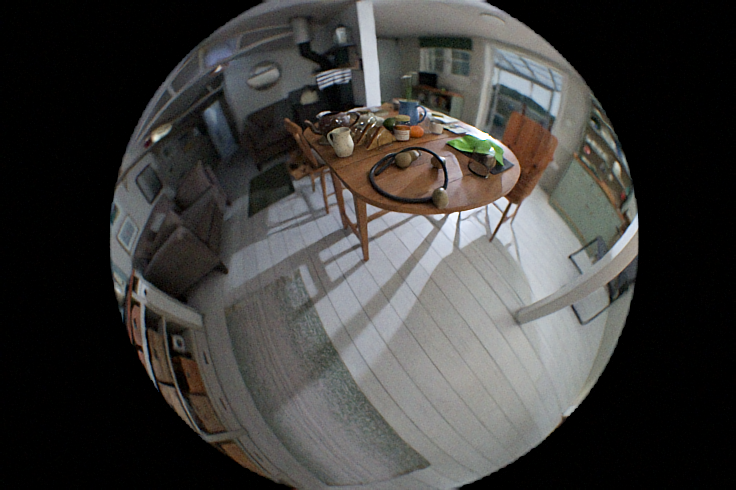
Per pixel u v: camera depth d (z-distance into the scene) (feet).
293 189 5.493
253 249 4.198
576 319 1.949
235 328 2.870
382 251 3.938
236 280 3.649
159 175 2.506
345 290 3.466
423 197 1.398
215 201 4.066
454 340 2.695
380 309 3.203
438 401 1.991
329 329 3.009
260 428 1.318
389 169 1.649
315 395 2.163
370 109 3.074
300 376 2.391
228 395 1.695
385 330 2.960
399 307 3.199
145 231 1.420
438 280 3.443
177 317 1.756
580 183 2.554
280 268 3.822
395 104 2.914
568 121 1.983
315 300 3.360
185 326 1.922
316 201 5.039
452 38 3.355
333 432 1.624
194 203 3.783
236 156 9.356
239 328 2.879
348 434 1.611
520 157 2.688
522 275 3.214
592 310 1.715
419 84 7.623
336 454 1.188
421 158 1.760
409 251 3.891
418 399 2.083
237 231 4.673
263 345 2.717
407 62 7.216
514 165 1.772
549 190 4.930
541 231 3.878
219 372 2.054
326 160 1.855
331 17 1.486
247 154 8.887
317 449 1.235
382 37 5.256
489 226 4.127
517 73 4.942
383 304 3.257
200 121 6.089
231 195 6.063
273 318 3.092
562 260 3.168
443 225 4.234
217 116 9.590
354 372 2.504
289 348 2.729
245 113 5.938
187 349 1.669
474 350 2.498
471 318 2.892
